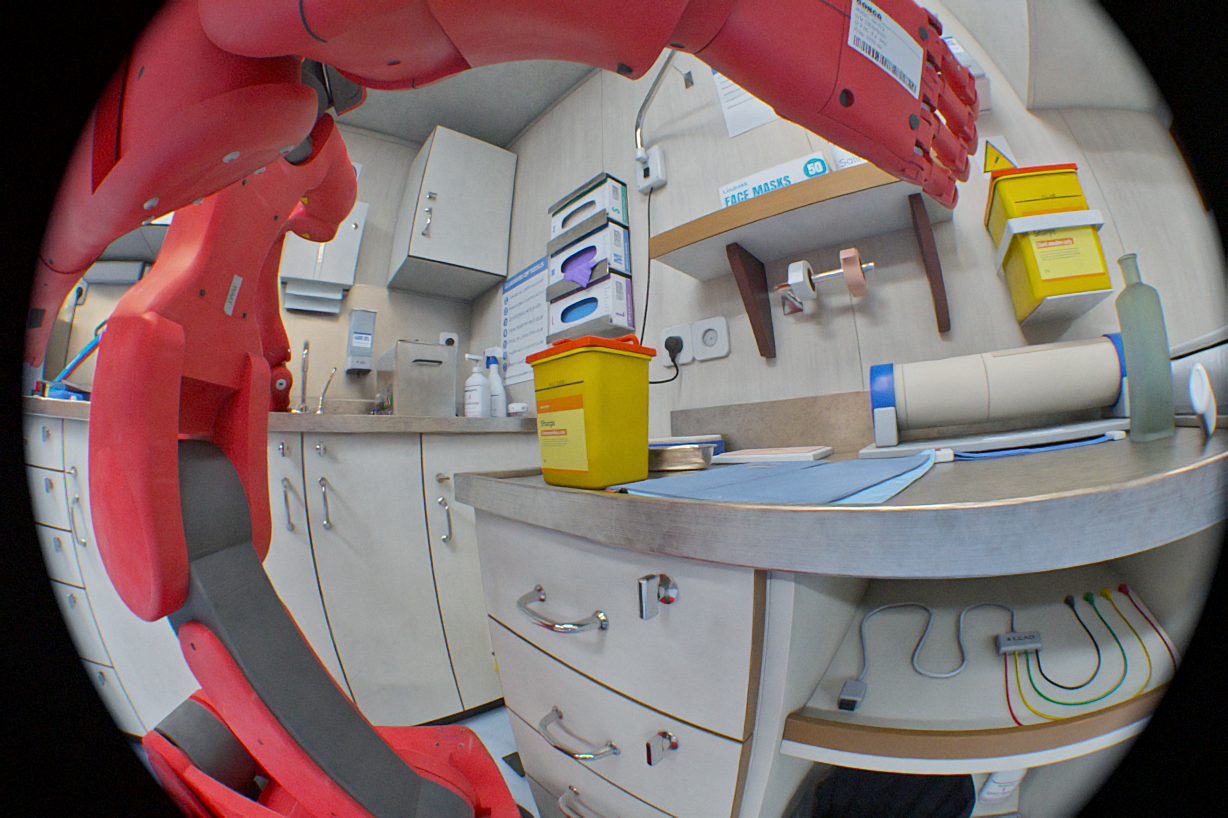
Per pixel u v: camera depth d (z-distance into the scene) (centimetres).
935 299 45.9
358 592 66.5
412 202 117.0
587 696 33.1
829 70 7.1
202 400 20.7
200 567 14.6
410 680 69.6
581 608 33.8
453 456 90.9
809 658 26.1
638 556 29.3
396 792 18.6
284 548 55.4
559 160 122.2
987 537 11.6
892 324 55.2
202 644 11.5
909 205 44.9
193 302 16.2
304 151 26.9
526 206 134.4
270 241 25.9
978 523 12.1
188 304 15.6
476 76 107.1
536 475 56.3
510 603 42.8
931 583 43.5
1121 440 15.1
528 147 139.4
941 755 12.7
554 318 104.0
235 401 24.7
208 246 16.7
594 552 32.7
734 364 76.2
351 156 114.1
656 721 26.9
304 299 101.1
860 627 37.5
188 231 15.3
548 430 42.9
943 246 47.8
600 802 31.4
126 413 9.5
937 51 7.0
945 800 16.3
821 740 19.8
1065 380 25.4
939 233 48.1
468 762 35.6
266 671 15.8
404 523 78.7
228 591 16.8
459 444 92.6
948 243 47.1
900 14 5.8
